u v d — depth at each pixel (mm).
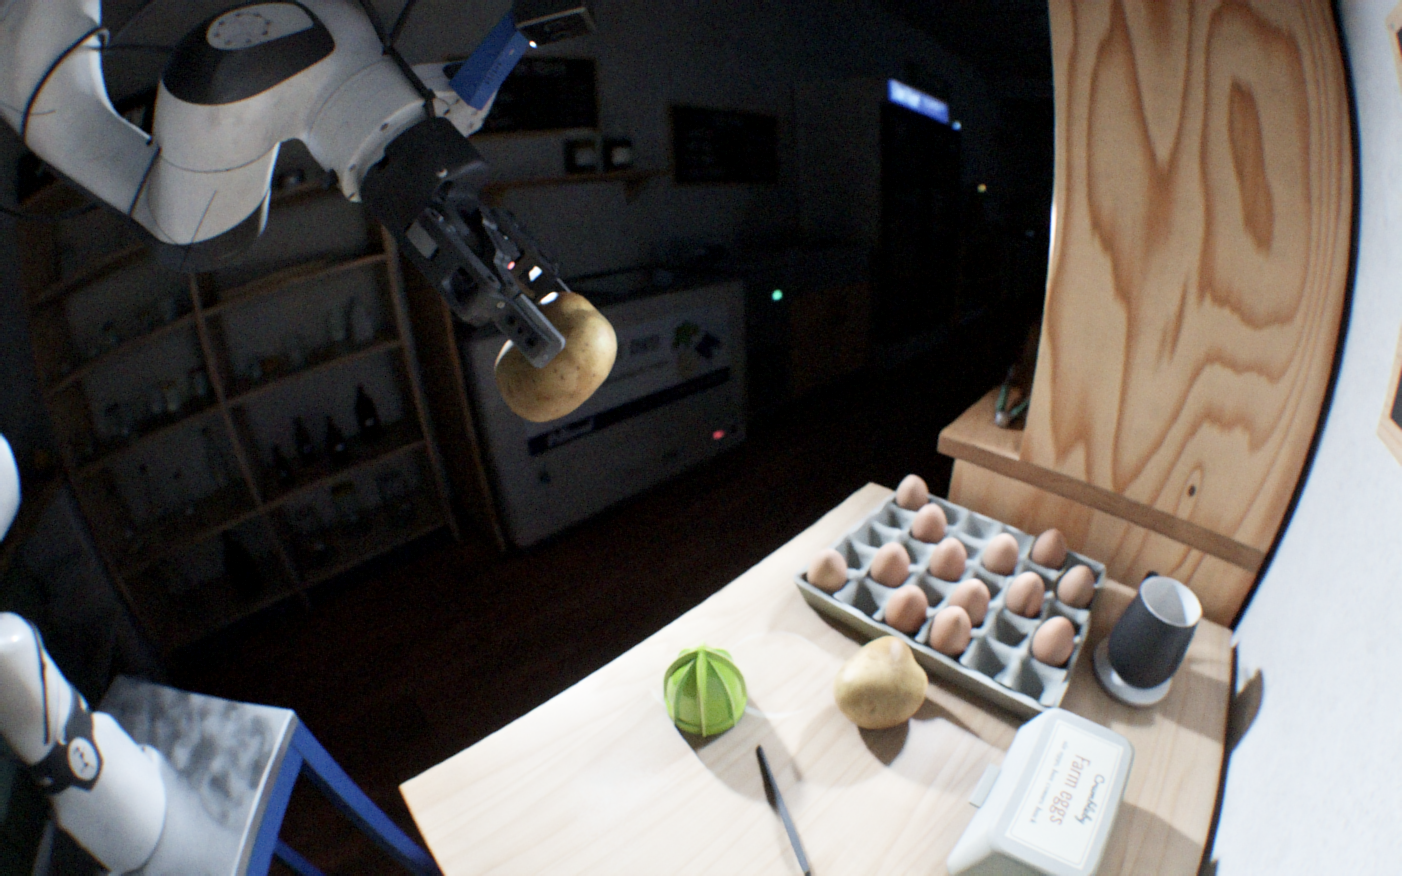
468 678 1392
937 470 2393
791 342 2757
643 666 491
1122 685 385
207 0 757
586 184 2328
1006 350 4170
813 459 2546
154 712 305
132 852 144
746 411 2665
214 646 1304
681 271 2387
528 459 1786
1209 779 266
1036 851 223
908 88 2733
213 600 1401
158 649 1131
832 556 532
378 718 1215
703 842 326
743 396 2497
